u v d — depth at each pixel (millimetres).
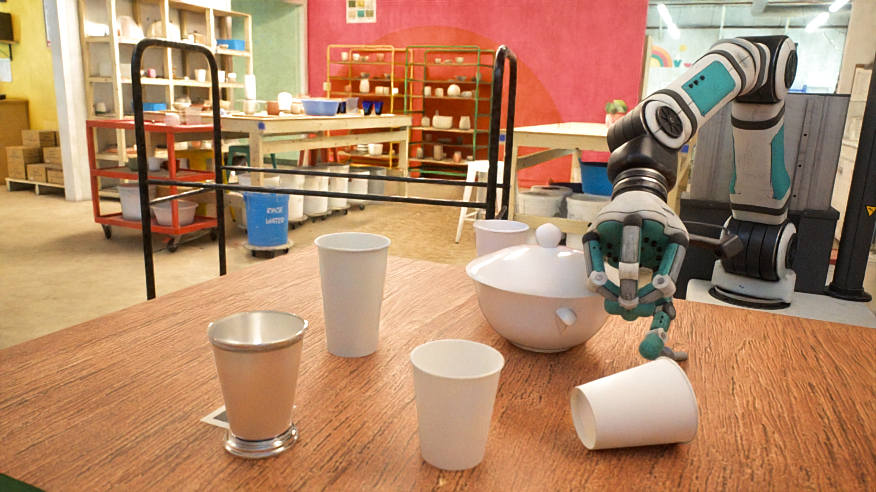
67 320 3012
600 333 855
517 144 4256
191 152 5002
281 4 9107
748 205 1149
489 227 1043
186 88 7043
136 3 6298
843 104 1196
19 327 2904
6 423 573
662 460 554
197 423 585
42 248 4295
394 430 587
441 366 570
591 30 7505
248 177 4780
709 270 1340
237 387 514
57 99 5842
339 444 560
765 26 16807
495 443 571
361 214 5957
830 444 592
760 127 1031
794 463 558
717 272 1254
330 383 677
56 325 2945
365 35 8680
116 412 599
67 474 502
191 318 851
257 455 530
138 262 4047
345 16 8743
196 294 951
